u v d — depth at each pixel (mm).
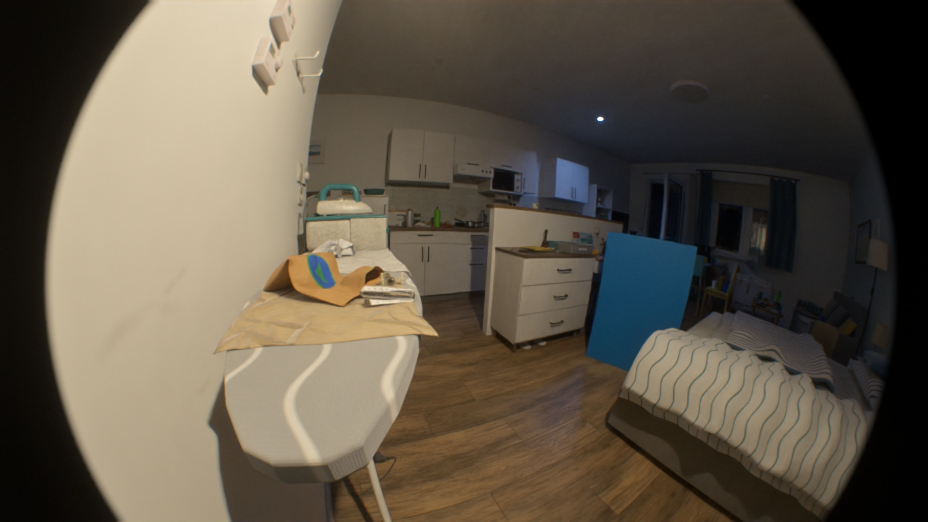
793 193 1648
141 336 113
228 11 111
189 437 152
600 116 2847
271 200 604
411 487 819
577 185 3920
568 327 2145
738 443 441
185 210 207
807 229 1528
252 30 211
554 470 919
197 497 110
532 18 1211
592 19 1067
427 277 2974
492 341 2192
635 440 950
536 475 900
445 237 2943
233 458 238
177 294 196
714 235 3363
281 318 297
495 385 1582
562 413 1305
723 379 612
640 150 3806
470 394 1482
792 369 505
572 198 3937
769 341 808
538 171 3921
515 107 3050
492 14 1215
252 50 251
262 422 127
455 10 1179
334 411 158
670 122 2337
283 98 532
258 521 210
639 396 896
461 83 2438
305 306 349
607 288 1770
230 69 211
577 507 710
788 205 1737
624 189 4962
